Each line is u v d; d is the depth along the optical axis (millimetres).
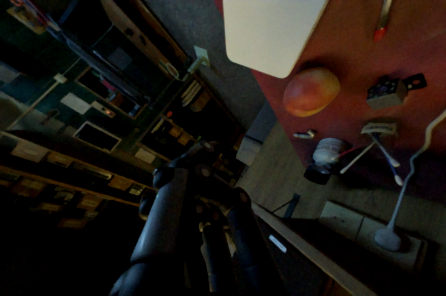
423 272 257
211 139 2261
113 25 1595
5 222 1341
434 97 152
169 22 1273
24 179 1300
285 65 178
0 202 1278
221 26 1001
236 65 1246
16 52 1260
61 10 1162
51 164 1518
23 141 1225
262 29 157
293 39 147
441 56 126
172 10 1135
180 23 1205
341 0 132
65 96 1490
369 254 299
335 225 359
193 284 2015
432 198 285
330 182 449
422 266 250
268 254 60
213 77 1629
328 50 172
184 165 68
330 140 303
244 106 1787
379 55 149
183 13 1097
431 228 277
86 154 1690
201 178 71
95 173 1589
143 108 1937
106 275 1457
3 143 1320
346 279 175
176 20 1203
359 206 369
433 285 244
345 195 403
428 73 140
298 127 344
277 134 767
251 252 60
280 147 695
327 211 387
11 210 1303
